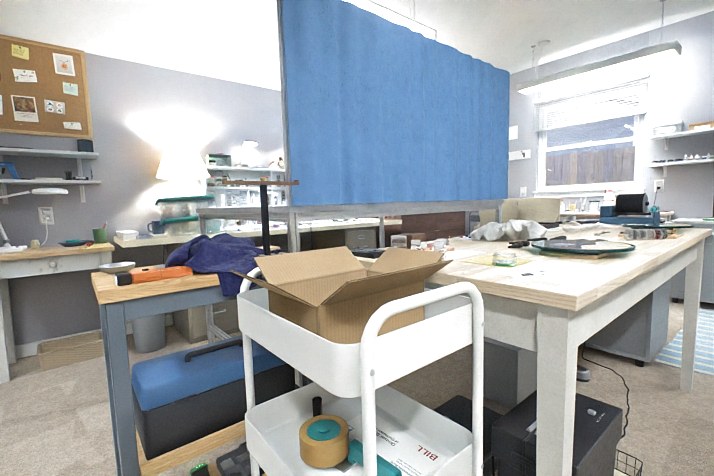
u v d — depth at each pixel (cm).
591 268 78.2
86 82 236.8
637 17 301.7
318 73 125.3
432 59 163.8
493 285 68.6
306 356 54.1
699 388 166.0
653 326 183.9
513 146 434.5
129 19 234.7
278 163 319.7
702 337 223.2
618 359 197.9
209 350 98.4
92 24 227.6
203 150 287.8
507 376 154.8
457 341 62.5
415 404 82.7
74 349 212.9
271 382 100.9
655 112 328.4
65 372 202.5
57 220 232.7
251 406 82.5
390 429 83.9
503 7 279.6
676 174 320.8
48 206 229.4
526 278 70.5
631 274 77.1
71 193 236.4
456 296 71.1
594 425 84.3
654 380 174.4
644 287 99.9
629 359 197.5
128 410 76.0
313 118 123.7
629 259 88.1
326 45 126.3
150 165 264.6
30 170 223.0
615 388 168.2
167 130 270.4
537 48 358.2
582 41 345.2
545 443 65.5
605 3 278.2
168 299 79.9
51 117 227.0
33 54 220.0
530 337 67.4
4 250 197.4
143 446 84.6
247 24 271.4
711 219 275.1
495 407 155.8
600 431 82.1
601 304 76.5
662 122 325.2
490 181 200.2
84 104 237.2
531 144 417.6
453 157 177.1
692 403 154.4
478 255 101.6
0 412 163.6
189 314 236.4
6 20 207.6
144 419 81.3
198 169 253.3
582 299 58.8
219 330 202.3
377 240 402.5
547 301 60.9
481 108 194.3
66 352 210.4
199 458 129.6
